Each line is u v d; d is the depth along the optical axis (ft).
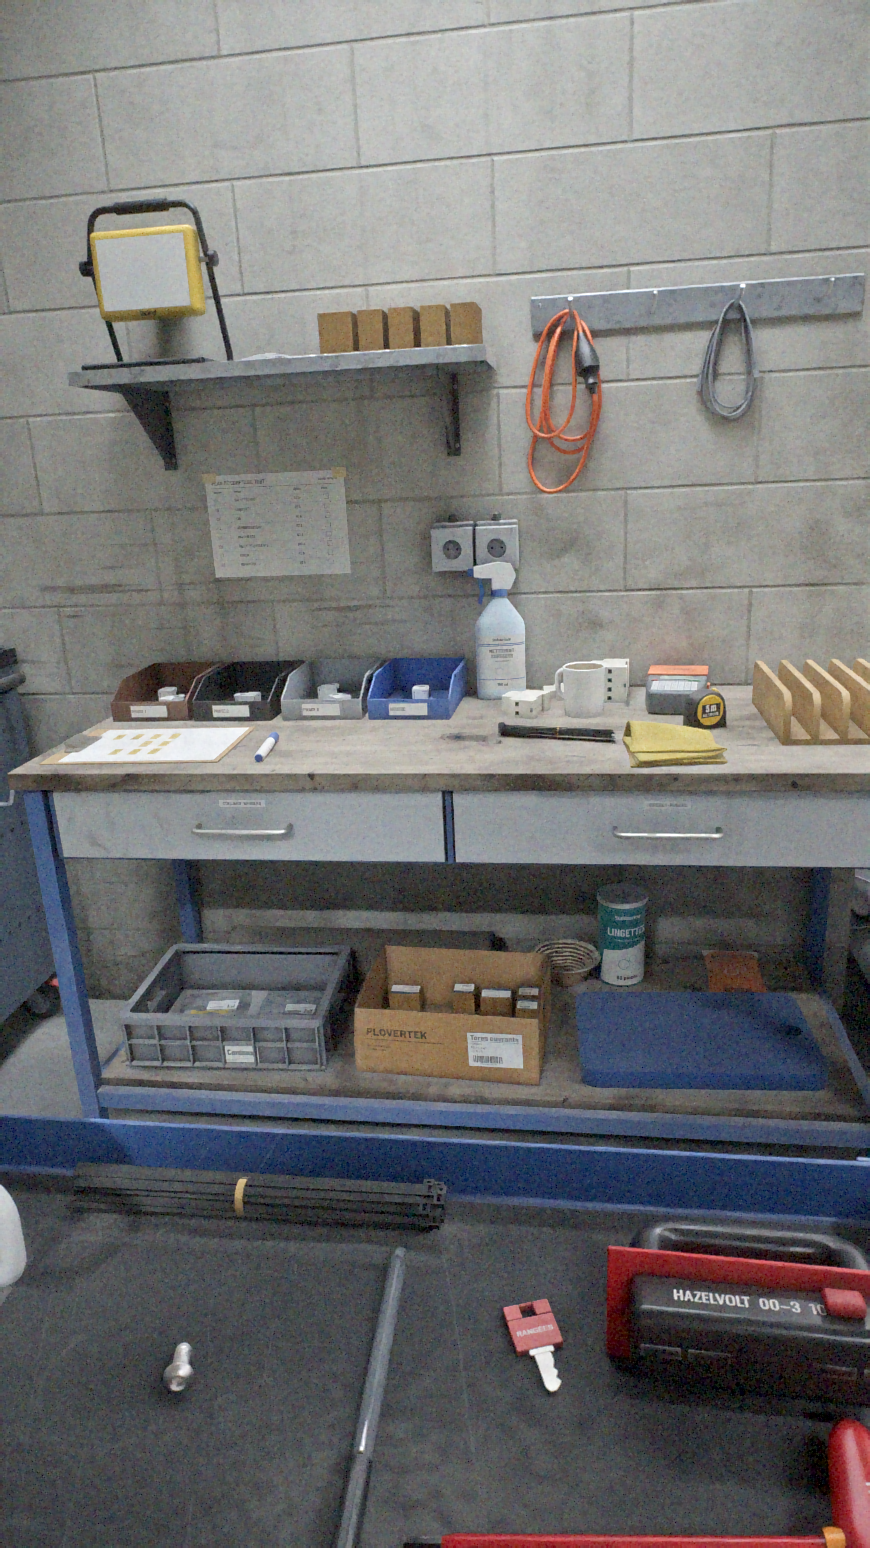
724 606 6.457
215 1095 5.992
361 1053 6.009
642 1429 1.299
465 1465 1.264
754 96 5.566
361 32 5.743
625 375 6.111
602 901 6.753
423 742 5.596
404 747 5.514
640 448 6.230
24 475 6.860
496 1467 1.259
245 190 6.094
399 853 5.275
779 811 4.904
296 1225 1.681
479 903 7.382
